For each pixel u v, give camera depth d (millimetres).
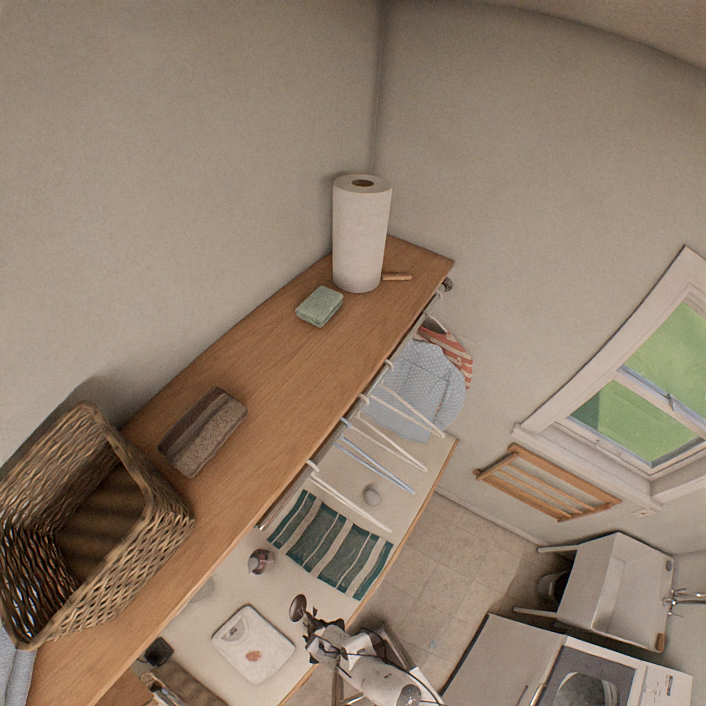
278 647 715
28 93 116
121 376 384
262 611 825
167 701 465
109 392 372
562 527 1344
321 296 598
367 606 1457
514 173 526
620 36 211
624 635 715
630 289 503
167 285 397
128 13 137
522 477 1254
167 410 444
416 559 1671
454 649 1228
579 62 290
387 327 591
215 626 754
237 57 275
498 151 513
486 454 1308
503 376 935
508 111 441
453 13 341
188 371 499
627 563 1058
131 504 330
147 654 585
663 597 695
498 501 1574
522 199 553
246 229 484
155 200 313
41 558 205
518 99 411
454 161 587
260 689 601
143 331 392
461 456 1460
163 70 214
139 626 221
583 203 471
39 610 141
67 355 287
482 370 978
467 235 699
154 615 237
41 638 105
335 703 616
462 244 725
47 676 128
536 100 392
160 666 543
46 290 232
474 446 1323
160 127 260
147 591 257
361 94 521
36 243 200
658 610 662
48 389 272
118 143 229
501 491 1468
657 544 886
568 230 530
